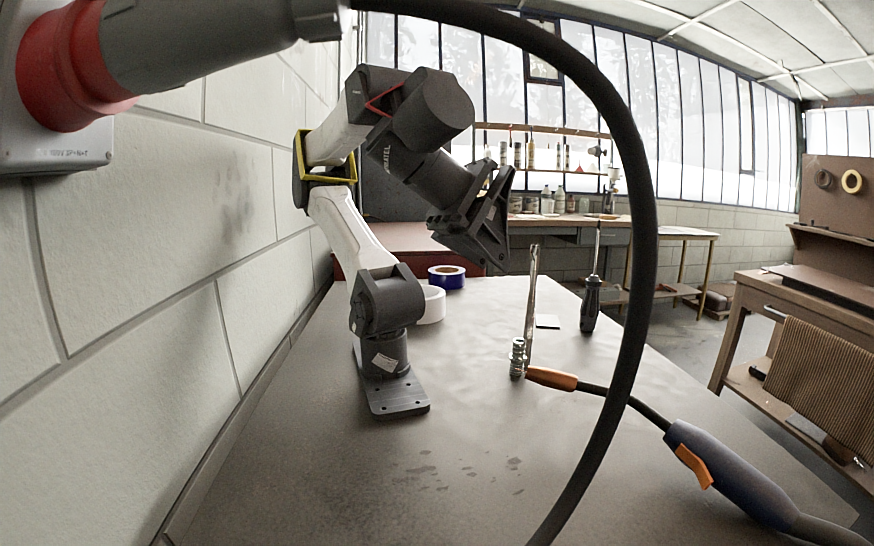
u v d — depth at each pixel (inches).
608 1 74.01
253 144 20.10
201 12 3.74
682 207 104.58
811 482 5.59
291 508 8.86
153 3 3.38
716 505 6.94
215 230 15.76
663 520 7.19
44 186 5.40
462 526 8.46
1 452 2.99
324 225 19.45
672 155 101.47
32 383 4.64
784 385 29.04
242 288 18.88
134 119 8.94
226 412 15.33
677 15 70.19
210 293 15.12
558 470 10.45
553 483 9.86
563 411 13.91
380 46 88.65
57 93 3.62
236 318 17.85
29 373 4.61
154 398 9.89
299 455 11.43
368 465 11.19
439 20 4.92
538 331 22.66
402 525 8.54
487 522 8.55
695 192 105.34
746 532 5.36
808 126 94.74
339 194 19.96
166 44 3.91
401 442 12.51
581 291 88.54
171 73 4.51
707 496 7.46
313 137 19.03
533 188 101.68
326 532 8.08
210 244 15.26
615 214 100.90
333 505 9.20
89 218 7.32
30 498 3.30
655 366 16.64
